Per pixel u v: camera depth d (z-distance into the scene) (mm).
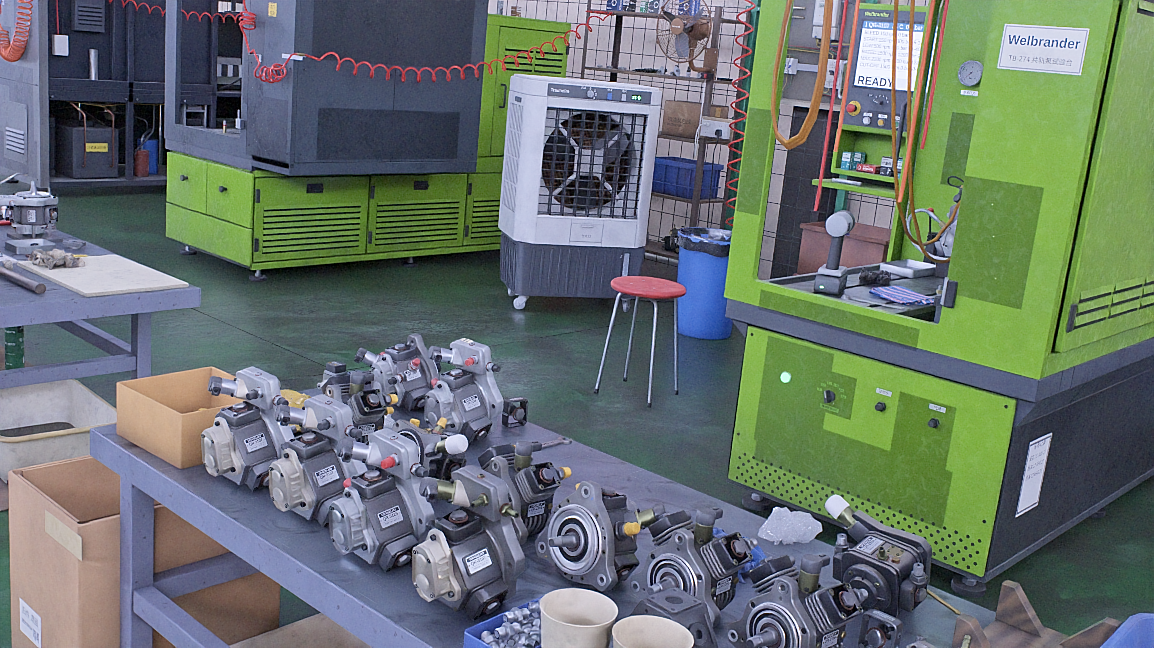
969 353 2903
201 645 1938
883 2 6405
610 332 4480
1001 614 1664
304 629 2287
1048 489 3167
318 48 5413
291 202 5883
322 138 5542
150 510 2088
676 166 6550
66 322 3837
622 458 3832
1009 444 2882
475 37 6095
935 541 3031
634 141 5688
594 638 1351
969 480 2948
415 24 5791
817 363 3223
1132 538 3558
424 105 5949
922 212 4061
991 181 2819
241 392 1926
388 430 1706
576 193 5675
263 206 5769
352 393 2105
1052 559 3340
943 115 3971
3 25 7821
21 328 4034
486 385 2231
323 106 5505
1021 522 3065
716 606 1571
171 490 1931
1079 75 2650
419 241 6563
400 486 1691
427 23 5844
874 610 1575
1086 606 3054
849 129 5197
